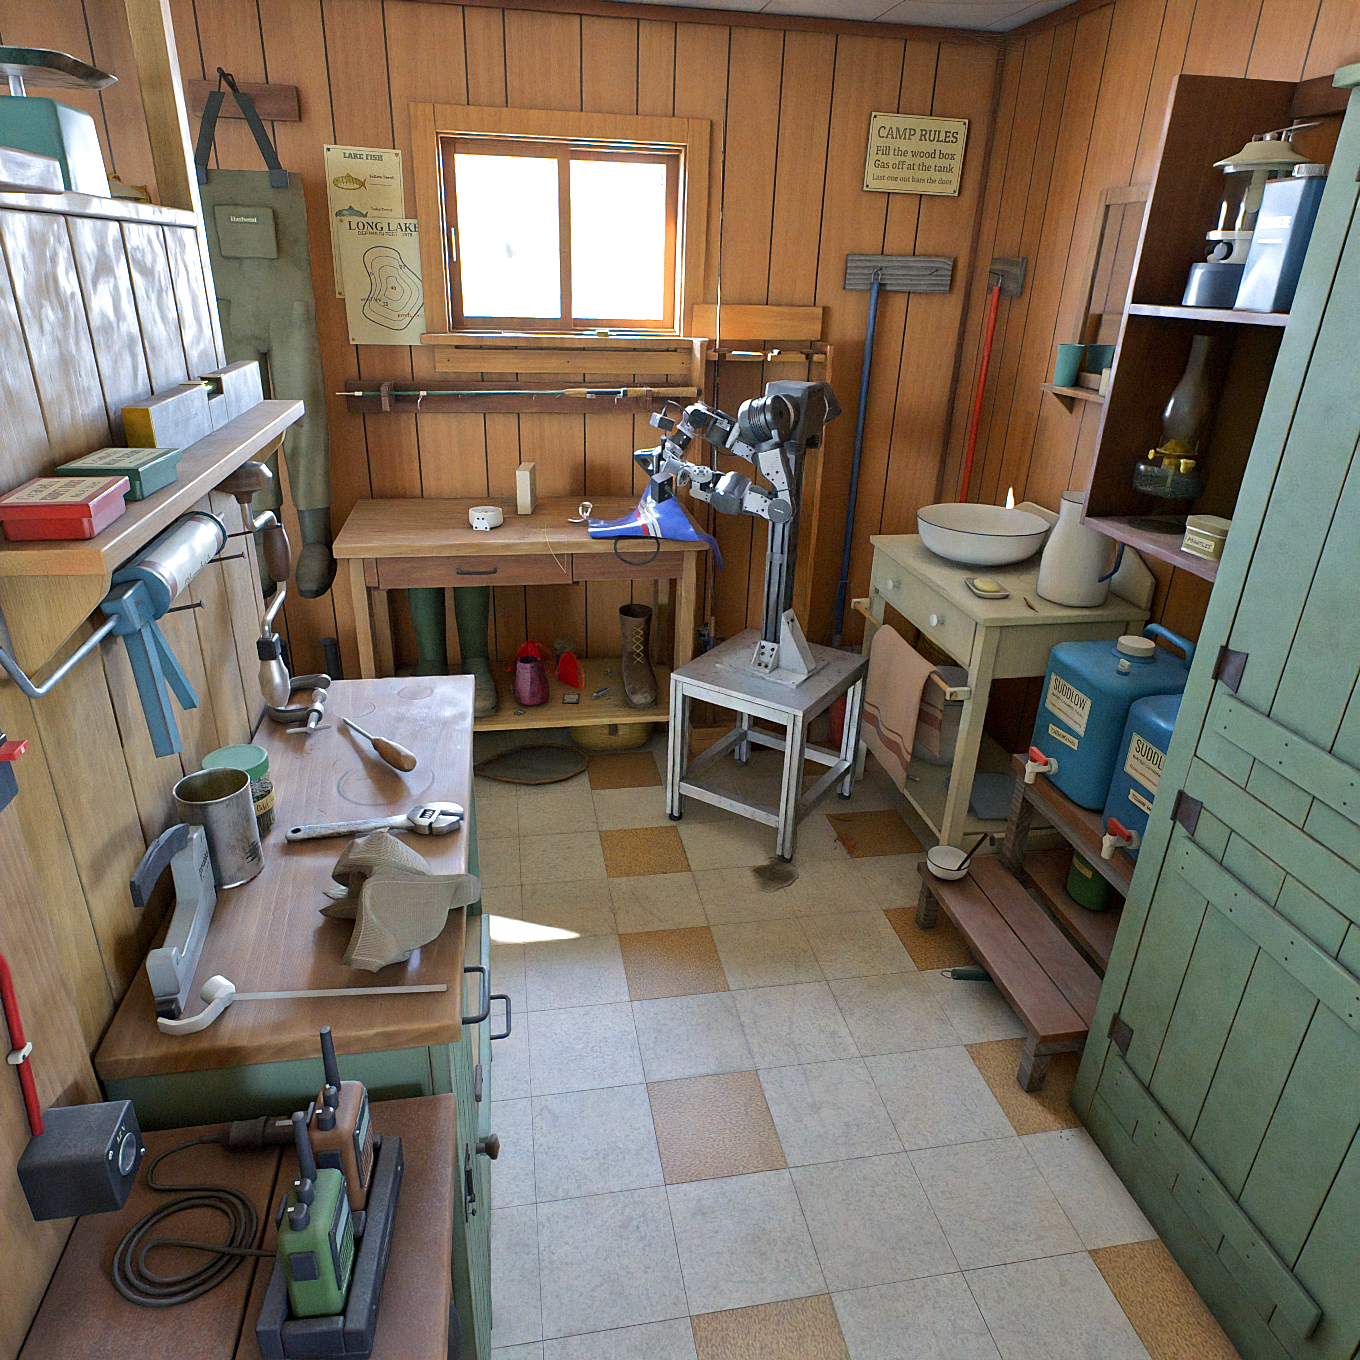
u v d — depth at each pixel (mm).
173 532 980
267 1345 625
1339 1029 1218
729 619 3237
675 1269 1517
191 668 1117
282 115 2409
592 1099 1820
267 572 2554
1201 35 1935
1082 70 2324
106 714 875
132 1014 851
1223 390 1900
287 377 2505
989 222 2789
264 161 2463
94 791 843
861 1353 1407
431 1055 871
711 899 2406
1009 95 2652
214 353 1262
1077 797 1990
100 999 837
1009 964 1960
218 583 1234
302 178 2493
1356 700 1172
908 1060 1933
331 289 2612
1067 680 2000
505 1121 1768
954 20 2535
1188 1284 1518
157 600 879
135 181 2431
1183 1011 1506
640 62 2520
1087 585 2128
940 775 2650
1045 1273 1528
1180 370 1869
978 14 2469
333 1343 632
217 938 948
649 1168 1685
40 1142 670
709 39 2526
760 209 2721
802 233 2768
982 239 2833
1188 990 1492
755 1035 1984
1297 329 1234
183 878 926
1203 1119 1472
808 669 2563
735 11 2501
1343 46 1617
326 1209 623
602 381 2840
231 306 2413
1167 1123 1539
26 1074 659
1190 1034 1493
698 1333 1427
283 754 1300
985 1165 1710
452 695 1491
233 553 1308
